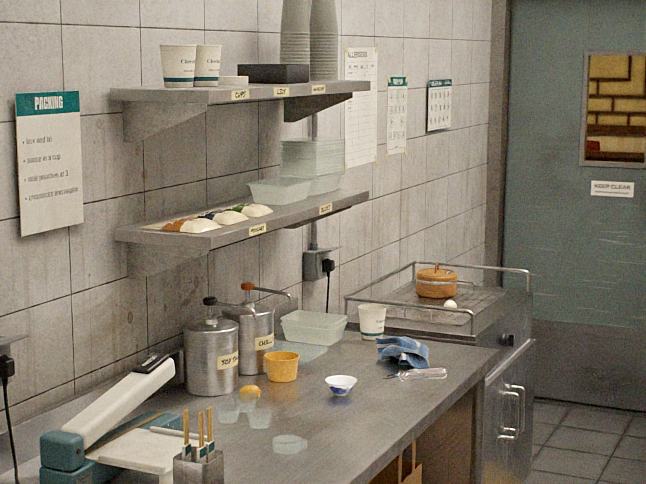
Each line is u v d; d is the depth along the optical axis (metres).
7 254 2.254
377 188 4.106
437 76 4.632
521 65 5.311
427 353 3.093
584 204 5.291
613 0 5.083
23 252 2.299
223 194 3.049
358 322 3.598
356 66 3.828
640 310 5.257
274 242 3.360
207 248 2.464
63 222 2.389
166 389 2.793
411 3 4.279
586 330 5.383
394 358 3.104
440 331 3.487
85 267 2.498
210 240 2.457
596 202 5.265
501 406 3.713
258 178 3.231
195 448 2.045
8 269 2.260
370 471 2.311
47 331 2.392
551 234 5.382
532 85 5.304
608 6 5.097
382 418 2.595
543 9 5.224
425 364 2.993
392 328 3.545
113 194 2.575
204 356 2.734
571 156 5.279
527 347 3.995
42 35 2.300
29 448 2.315
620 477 4.528
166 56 2.476
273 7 3.233
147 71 2.663
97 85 2.486
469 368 3.010
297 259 3.519
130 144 2.622
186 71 2.486
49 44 2.322
